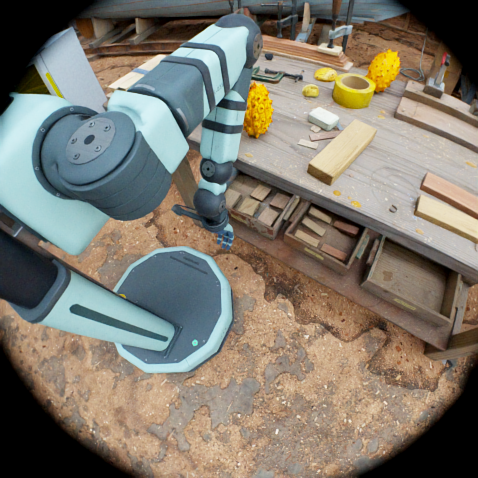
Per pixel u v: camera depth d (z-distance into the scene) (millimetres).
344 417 881
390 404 885
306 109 623
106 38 2833
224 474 800
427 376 916
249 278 1222
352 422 868
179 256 1040
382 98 639
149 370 816
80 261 1336
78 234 329
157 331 727
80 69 1485
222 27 334
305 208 1113
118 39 3131
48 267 347
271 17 2946
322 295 1136
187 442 870
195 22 3364
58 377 1009
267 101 487
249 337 1077
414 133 555
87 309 427
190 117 289
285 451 835
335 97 626
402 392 903
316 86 651
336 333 1058
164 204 1500
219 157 441
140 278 999
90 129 228
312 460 807
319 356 1014
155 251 1062
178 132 276
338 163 474
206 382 990
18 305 317
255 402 939
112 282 1257
